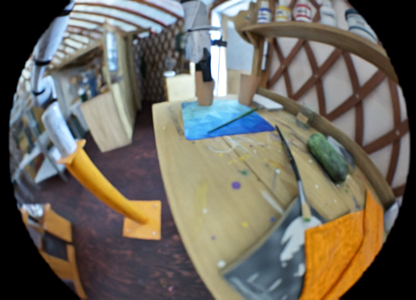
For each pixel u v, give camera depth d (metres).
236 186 0.156
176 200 0.136
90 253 0.312
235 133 0.259
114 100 1.118
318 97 0.455
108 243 0.498
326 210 0.102
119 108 1.323
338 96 0.324
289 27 0.171
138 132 1.860
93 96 0.949
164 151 0.208
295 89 0.632
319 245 0.052
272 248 0.071
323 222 0.076
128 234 0.632
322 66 0.335
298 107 0.367
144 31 1.442
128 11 0.724
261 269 0.055
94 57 1.592
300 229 0.080
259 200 0.137
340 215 0.084
